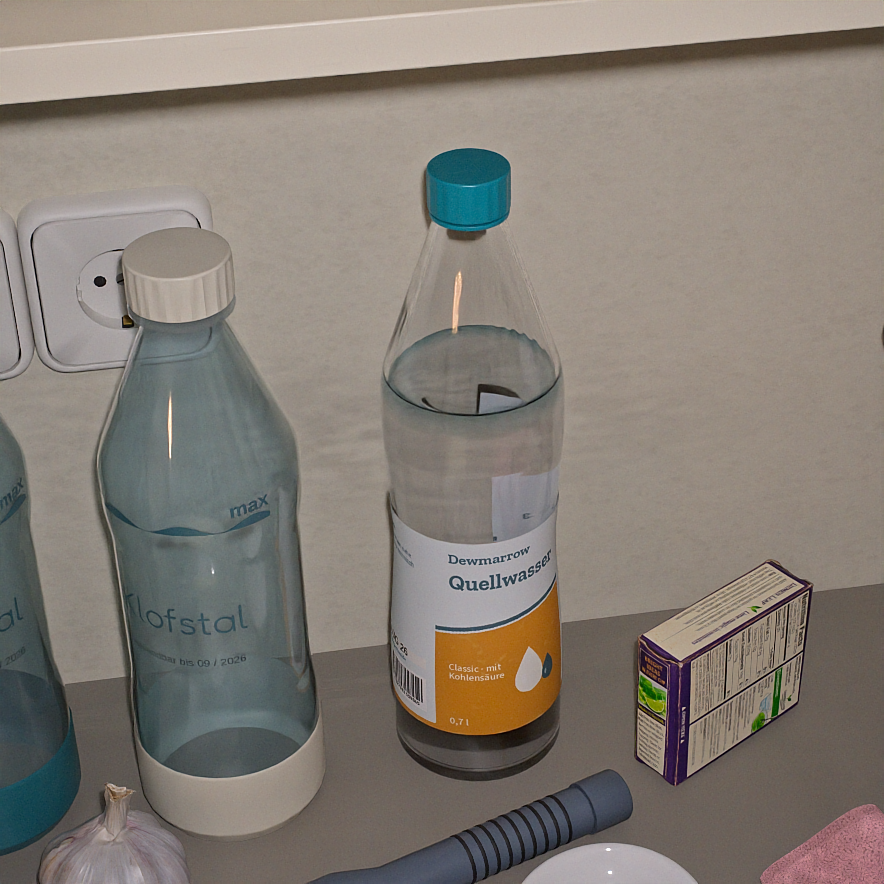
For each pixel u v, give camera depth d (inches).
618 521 38.39
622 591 39.39
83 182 32.66
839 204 35.21
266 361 35.12
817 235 35.50
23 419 34.98
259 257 33.95
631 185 34.33
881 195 35.25
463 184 30.03
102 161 32.50
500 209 30.46
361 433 36.29
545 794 35.59
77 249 32.74
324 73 23.78
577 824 34.10
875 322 36.75
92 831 32.63
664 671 34.39
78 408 35.04
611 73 33.09
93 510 36.29
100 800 35.73
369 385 35.74
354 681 38.19
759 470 38.25
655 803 35.35
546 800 34.22
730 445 37.80
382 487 37.04
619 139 33.80
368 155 33.21
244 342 34.83
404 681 35.30
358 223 33.89
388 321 35.06
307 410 35.83
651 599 39.63
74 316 33.43
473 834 33.51
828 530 39.36
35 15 23.75
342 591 38.26
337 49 23.64
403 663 35.10
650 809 35.23
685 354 36.47
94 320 33.60
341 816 35.26
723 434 37.63
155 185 32.89
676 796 35.48
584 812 34.16
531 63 32.76
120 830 32.49
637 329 36.00
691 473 38.03
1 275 32.79
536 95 33.09
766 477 38.37
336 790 35.79
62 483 35.86
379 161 33.30
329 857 34.46
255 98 32.32
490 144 33.46
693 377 36.79
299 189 33.35
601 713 37.30
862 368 37.29
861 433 38.15
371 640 39.06
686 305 35.88
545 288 35.20
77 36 23.20
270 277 34.20
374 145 33.12
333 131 32.86
